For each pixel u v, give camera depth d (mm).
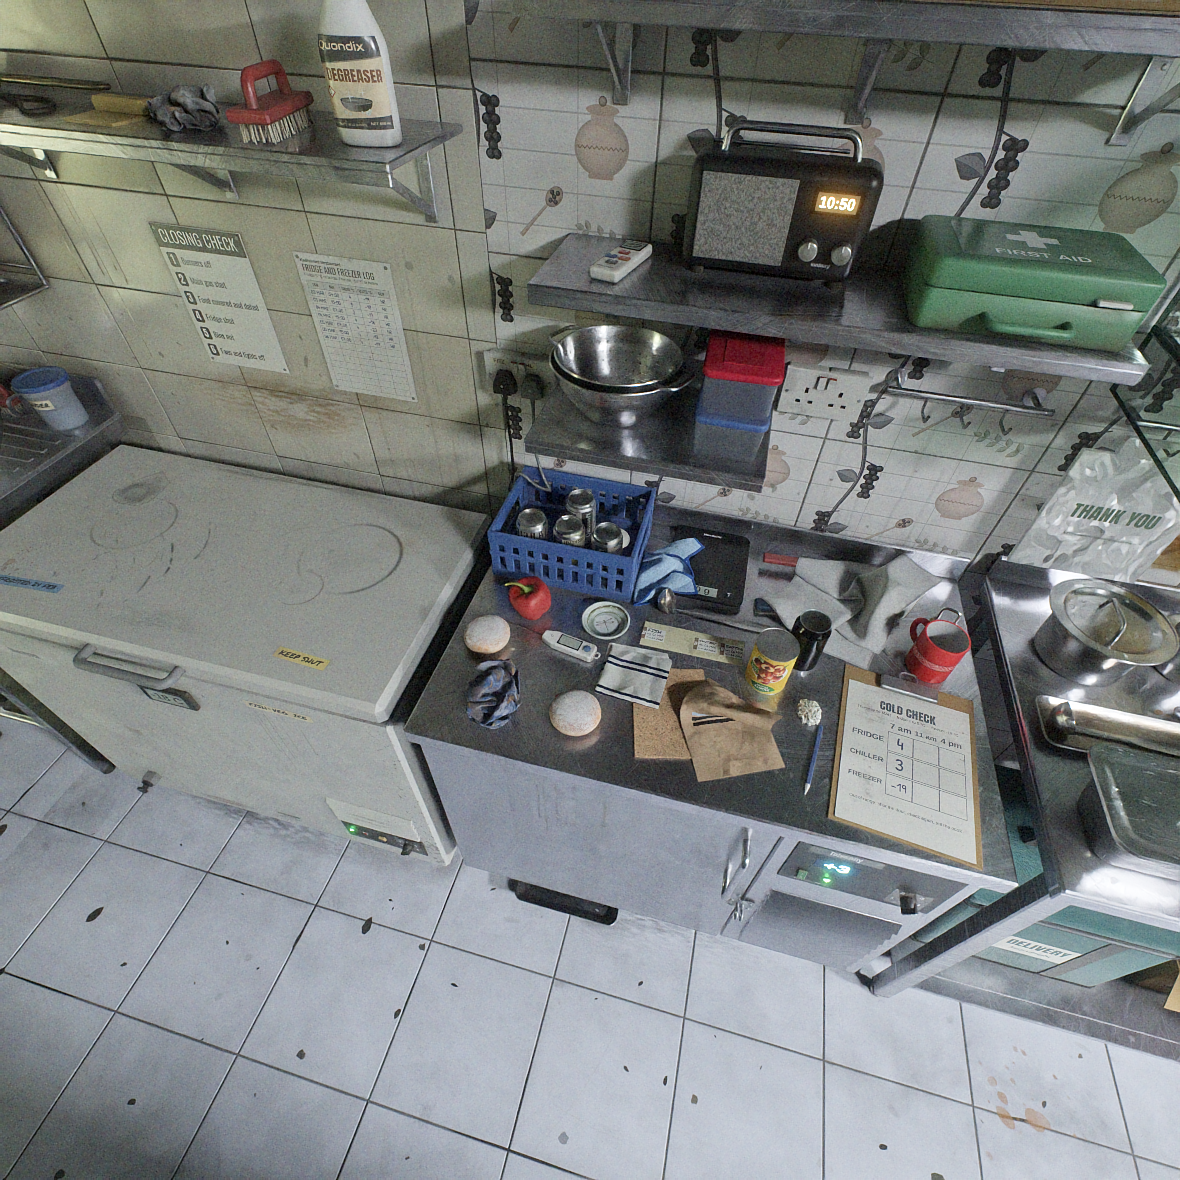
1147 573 1262
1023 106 820
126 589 1268
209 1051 1435
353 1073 1414
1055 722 1054
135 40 1028
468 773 1175
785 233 877
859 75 834
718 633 1230
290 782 1508
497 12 886
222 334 1408
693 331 1141
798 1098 1405
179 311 1398
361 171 839
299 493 1492
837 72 842
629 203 1018
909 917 1154
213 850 1741
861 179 815
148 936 1592
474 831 1400
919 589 1187
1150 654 1053
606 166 988
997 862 939
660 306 887
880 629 1202
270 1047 1443
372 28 791
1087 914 1240
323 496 1487
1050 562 1204
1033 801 1010
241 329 1385
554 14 689
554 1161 1323
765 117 895
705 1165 1325
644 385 997
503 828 1340
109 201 1248
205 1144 1327
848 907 1192
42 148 929
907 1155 1344
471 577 1418
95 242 1324
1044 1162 1342
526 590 1207
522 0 687
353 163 834
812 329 860
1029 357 816
